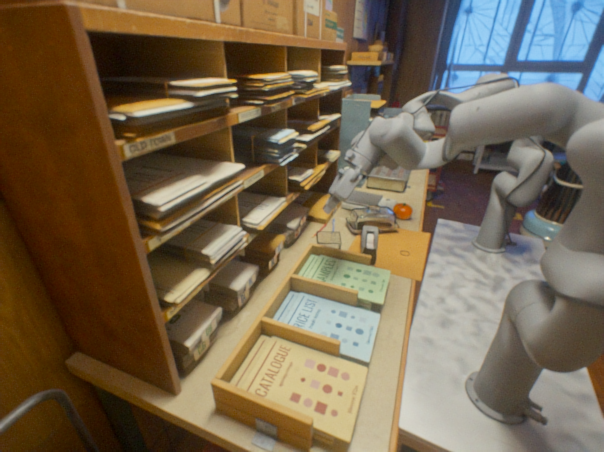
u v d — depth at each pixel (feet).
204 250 1.963
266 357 2.090
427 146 2.427
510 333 2.017
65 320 2.153
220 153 2.168
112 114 1.316
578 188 8.075
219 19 1.760
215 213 2.438
